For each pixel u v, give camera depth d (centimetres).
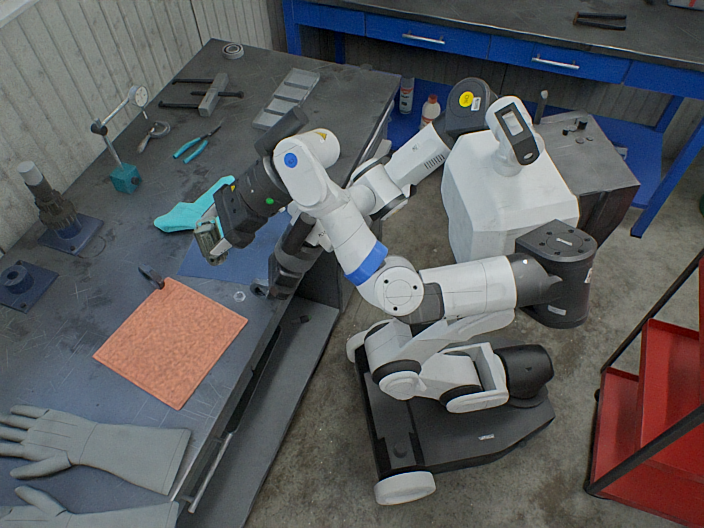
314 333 194.9
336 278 186.7
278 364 187.7
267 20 225.6
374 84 171.2
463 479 182.8
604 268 234.8
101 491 98.2
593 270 234.2
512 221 90.5
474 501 178.5
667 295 148.9
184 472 100.0
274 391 181.7
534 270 83.2
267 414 176.9
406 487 162.5
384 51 286.9
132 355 114.4
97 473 100.1
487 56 204.6
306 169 78.5
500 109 88.0
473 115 106.5
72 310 121.9
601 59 188.5
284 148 78.6
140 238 134.3
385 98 166.8
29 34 123.1
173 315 120.2
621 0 199.6
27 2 119.8
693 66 176.7
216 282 125.9
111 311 121.5
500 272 83.7
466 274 84.4
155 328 118.3
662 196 222.9
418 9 198.2
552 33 187.1
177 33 172.7
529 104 272.1
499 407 180.2
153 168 149.5
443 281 84.2
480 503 178.1
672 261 236.4
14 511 94.2
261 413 177.1
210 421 105.8
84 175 148.3
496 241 93.4
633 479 168.9
